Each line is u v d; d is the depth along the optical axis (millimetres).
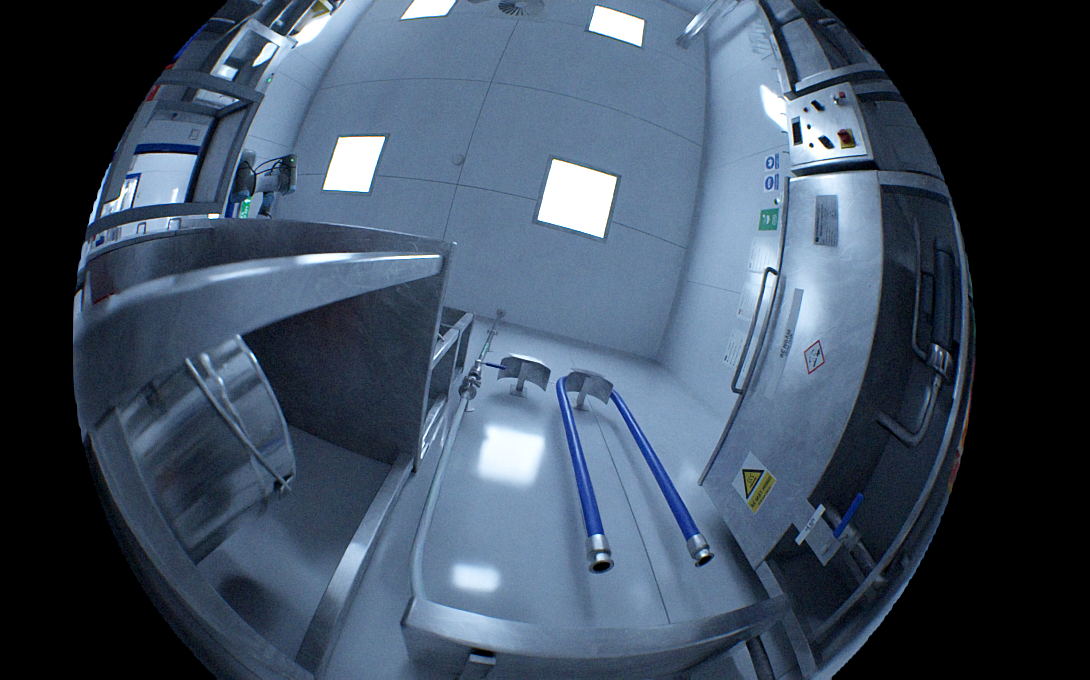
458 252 2524
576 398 1597
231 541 317
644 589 539
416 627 234
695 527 613
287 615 254
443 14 1812
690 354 2233
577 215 2435
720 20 1334
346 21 1556
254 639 78
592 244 2501
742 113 1555
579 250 2515
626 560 635
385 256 366
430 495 583
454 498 749
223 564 250
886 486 358
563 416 1119
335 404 748
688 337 2314
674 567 609
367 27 1785
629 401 1724
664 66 1992
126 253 186
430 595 450
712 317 2015
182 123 530
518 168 2348
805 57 295
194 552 110
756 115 1375
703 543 550
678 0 1486
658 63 1986
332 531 507
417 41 1932
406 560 516
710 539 714
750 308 1583
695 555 540
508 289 2599
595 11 1795
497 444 1047
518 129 2254
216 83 226
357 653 257
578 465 825
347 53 1894
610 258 2527
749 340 746
